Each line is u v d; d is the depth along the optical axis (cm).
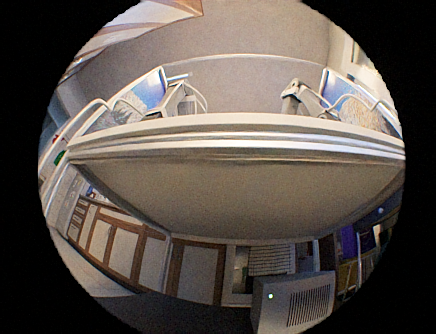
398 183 18.6
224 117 19.2
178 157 19.5
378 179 23.3
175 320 30.6
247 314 44.3
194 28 115.6
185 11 51.5
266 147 16.3
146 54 140.8
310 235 77.8
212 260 96.1
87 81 153.9
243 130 18.5
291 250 89.6
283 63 143.5
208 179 29.5
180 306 48.1
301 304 25.7
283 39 115.5
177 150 18.1
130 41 117.5
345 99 50.6
